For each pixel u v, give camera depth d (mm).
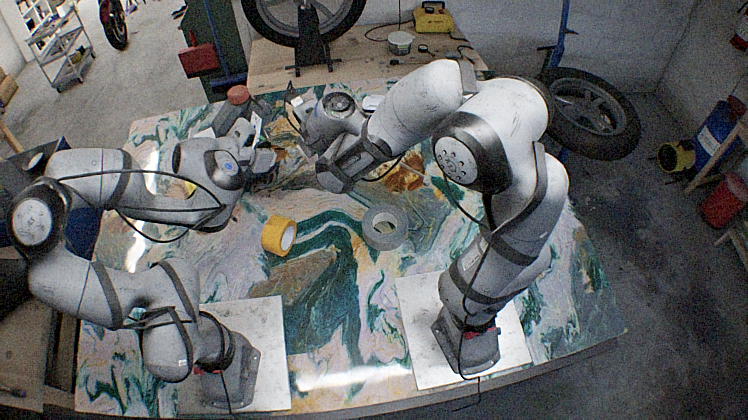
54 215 429
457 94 498
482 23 2247
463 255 666
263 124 1457
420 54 1924
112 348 918
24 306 949
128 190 567
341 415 855
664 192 2279
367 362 935
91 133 2705
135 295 565
